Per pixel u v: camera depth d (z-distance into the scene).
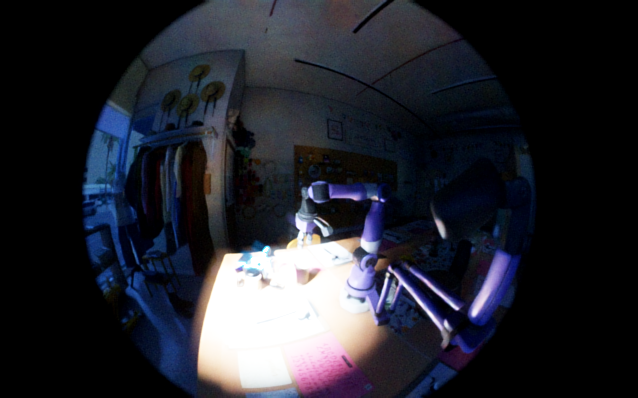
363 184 0.392
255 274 0.503
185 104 1.073
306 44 1.340
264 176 2.811
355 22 0.759
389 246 0.958
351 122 3.471
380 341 0.251
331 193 0.378
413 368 0.110
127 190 0.620
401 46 0.974
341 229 3.656
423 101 2.334
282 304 0.439
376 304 0.338
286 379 0.150
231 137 1.892
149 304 0.562
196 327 0.655
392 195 4.338
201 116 1.287
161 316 0.537
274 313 0.401
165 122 1.059
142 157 0.700
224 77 1.281
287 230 3.128
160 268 1.183
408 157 4.578
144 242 0.822
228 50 1.154
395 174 4.241
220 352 0.189
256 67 1.805
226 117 1.483
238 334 0.277
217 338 0.237
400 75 1.737
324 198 0.373
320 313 0.411
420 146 5.020
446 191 0.071
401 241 1.012
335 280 0.623
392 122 4.079
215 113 1.358
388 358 0.180
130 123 0.714
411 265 0.234
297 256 0.886
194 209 1.055
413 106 2.717
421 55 0.924
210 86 1.156
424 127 3.775
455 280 0.277
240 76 1.692
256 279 0.503
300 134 3.005
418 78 1.604
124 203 0.681
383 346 0.229
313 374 0.170
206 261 1.173
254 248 2.639
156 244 1.171
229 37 0.873
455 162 3.729
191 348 0.413
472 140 2.688
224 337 0.251
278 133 2.826
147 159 0.758
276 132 2.807
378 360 0.184
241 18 0.566
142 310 0.418
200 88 1.177
